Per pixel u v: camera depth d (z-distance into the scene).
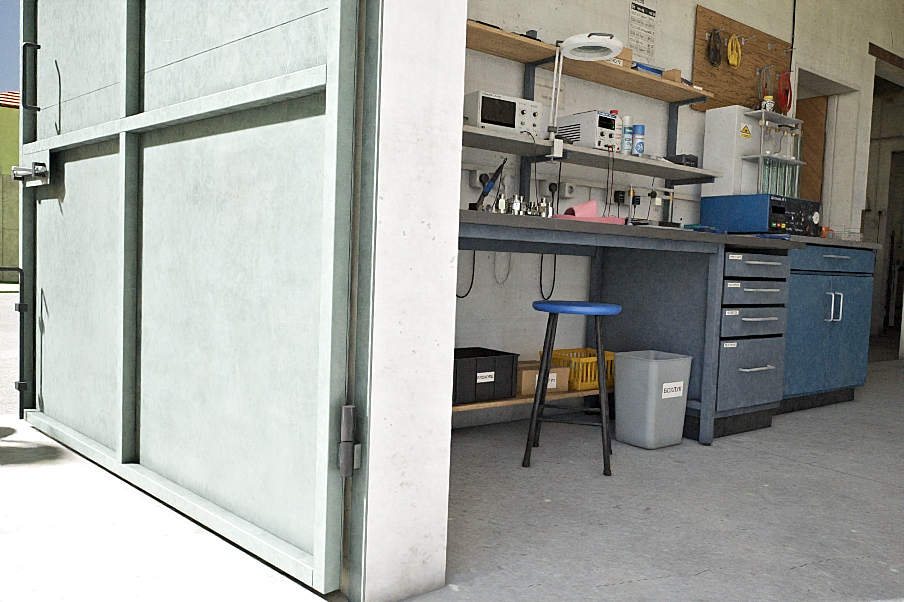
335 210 1.372
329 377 1.390
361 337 1.418
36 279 2.715
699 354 2.942
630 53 3.155
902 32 5.330
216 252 1.767
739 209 3.571
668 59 3.691
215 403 1.782
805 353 3.565
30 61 2.679
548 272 3.275
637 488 2.286
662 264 3.088
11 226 12.846
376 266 1.386
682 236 2.618
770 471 2.541
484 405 2.625
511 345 3.167
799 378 3.546
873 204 8.485
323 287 1.399
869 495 2.307
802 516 2.082
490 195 3.035
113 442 2.230
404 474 1.460
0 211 12.684
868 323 3.973
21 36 2.665
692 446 2.858
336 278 1.384
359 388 1.425
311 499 1.507
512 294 3.150
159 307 1.991
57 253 2.551
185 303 1.884
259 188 1.627
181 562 1.616
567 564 1.685
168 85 1.931
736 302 2.934
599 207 3.452
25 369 2.737
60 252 2.530
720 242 2.768
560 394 2.867
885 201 8.379
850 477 2.504
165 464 1.981
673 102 3.665
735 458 2.699
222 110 1.679
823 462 2.691
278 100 1.546
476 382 2.621
